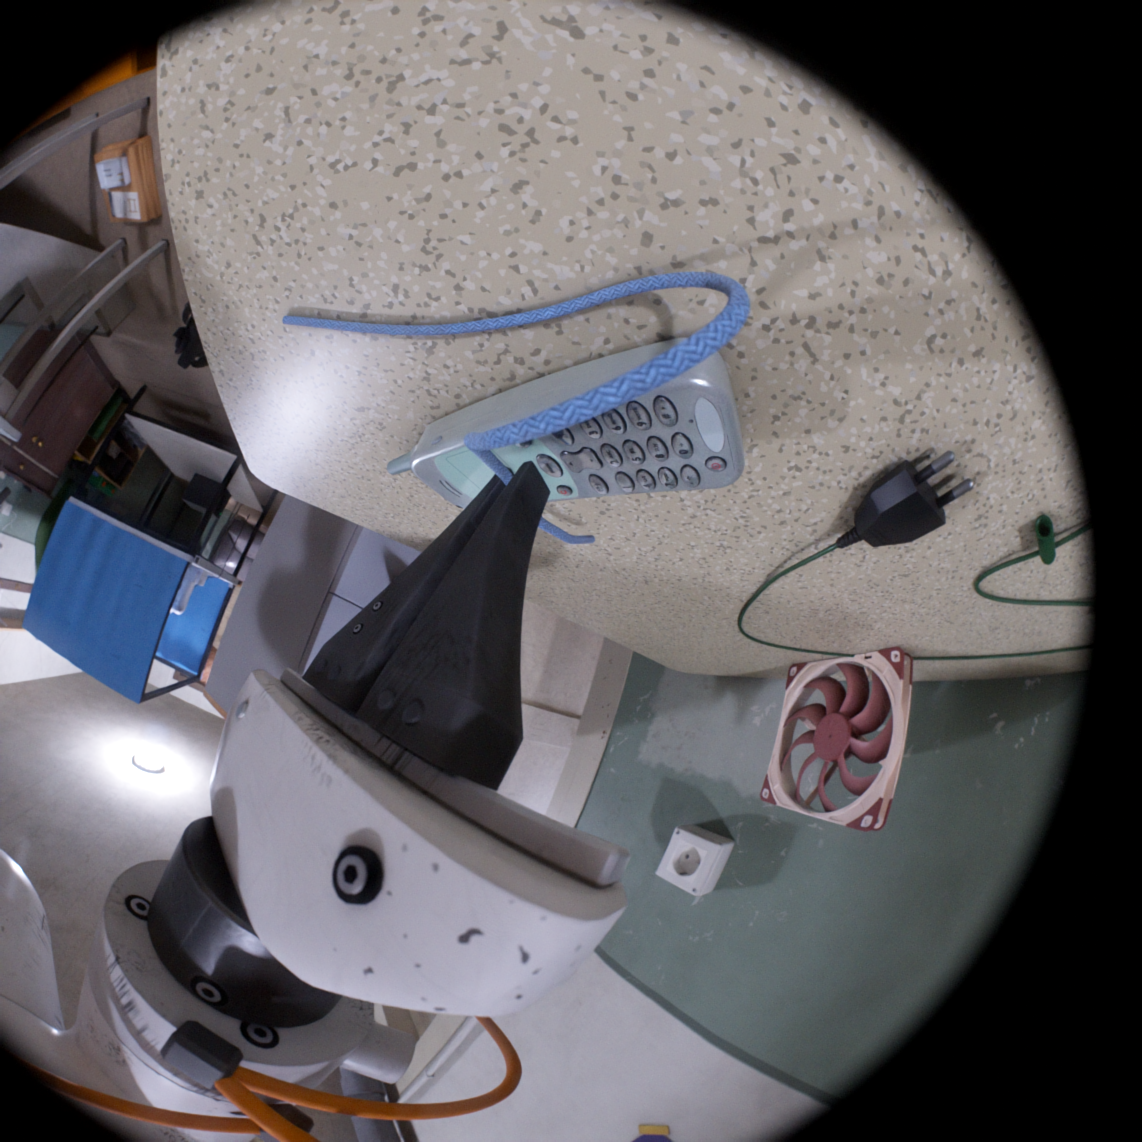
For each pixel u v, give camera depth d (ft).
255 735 0.244
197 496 6.342
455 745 0.177
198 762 7.237
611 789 1.608
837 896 0.403
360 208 0.184
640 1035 0.563
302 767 0.185
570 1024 0.836
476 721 0.186
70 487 4.922
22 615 4.346
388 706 0.214
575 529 0.659
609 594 0.913
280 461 0.786
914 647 0.372
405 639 0.255
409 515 0.877
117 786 4.321
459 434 0.407
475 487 0.498
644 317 0.225
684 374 0.209
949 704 0.323
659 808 1.296
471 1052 1.033
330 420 0.561
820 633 0.578
